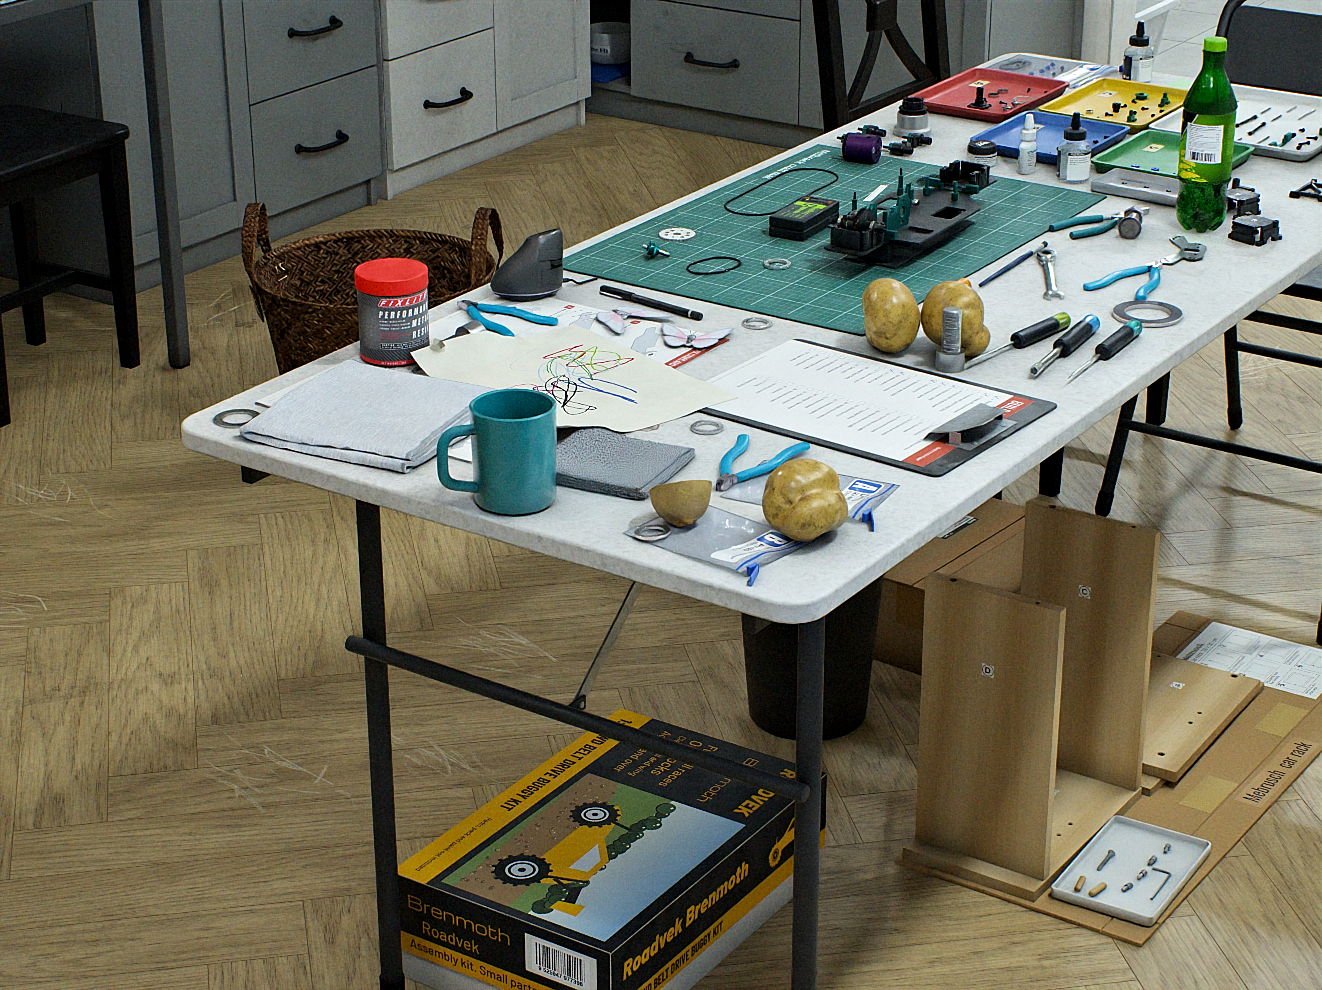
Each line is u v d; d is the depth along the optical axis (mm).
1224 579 3980
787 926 3114
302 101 5424
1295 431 4518
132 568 4032
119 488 4313
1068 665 3352
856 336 2824
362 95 5577
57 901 3172
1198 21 7227
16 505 4252
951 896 3172
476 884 2941
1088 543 3273
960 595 3092
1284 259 3053
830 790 3405
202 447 2581
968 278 2997
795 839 2538
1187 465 4383
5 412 4558
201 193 5248
